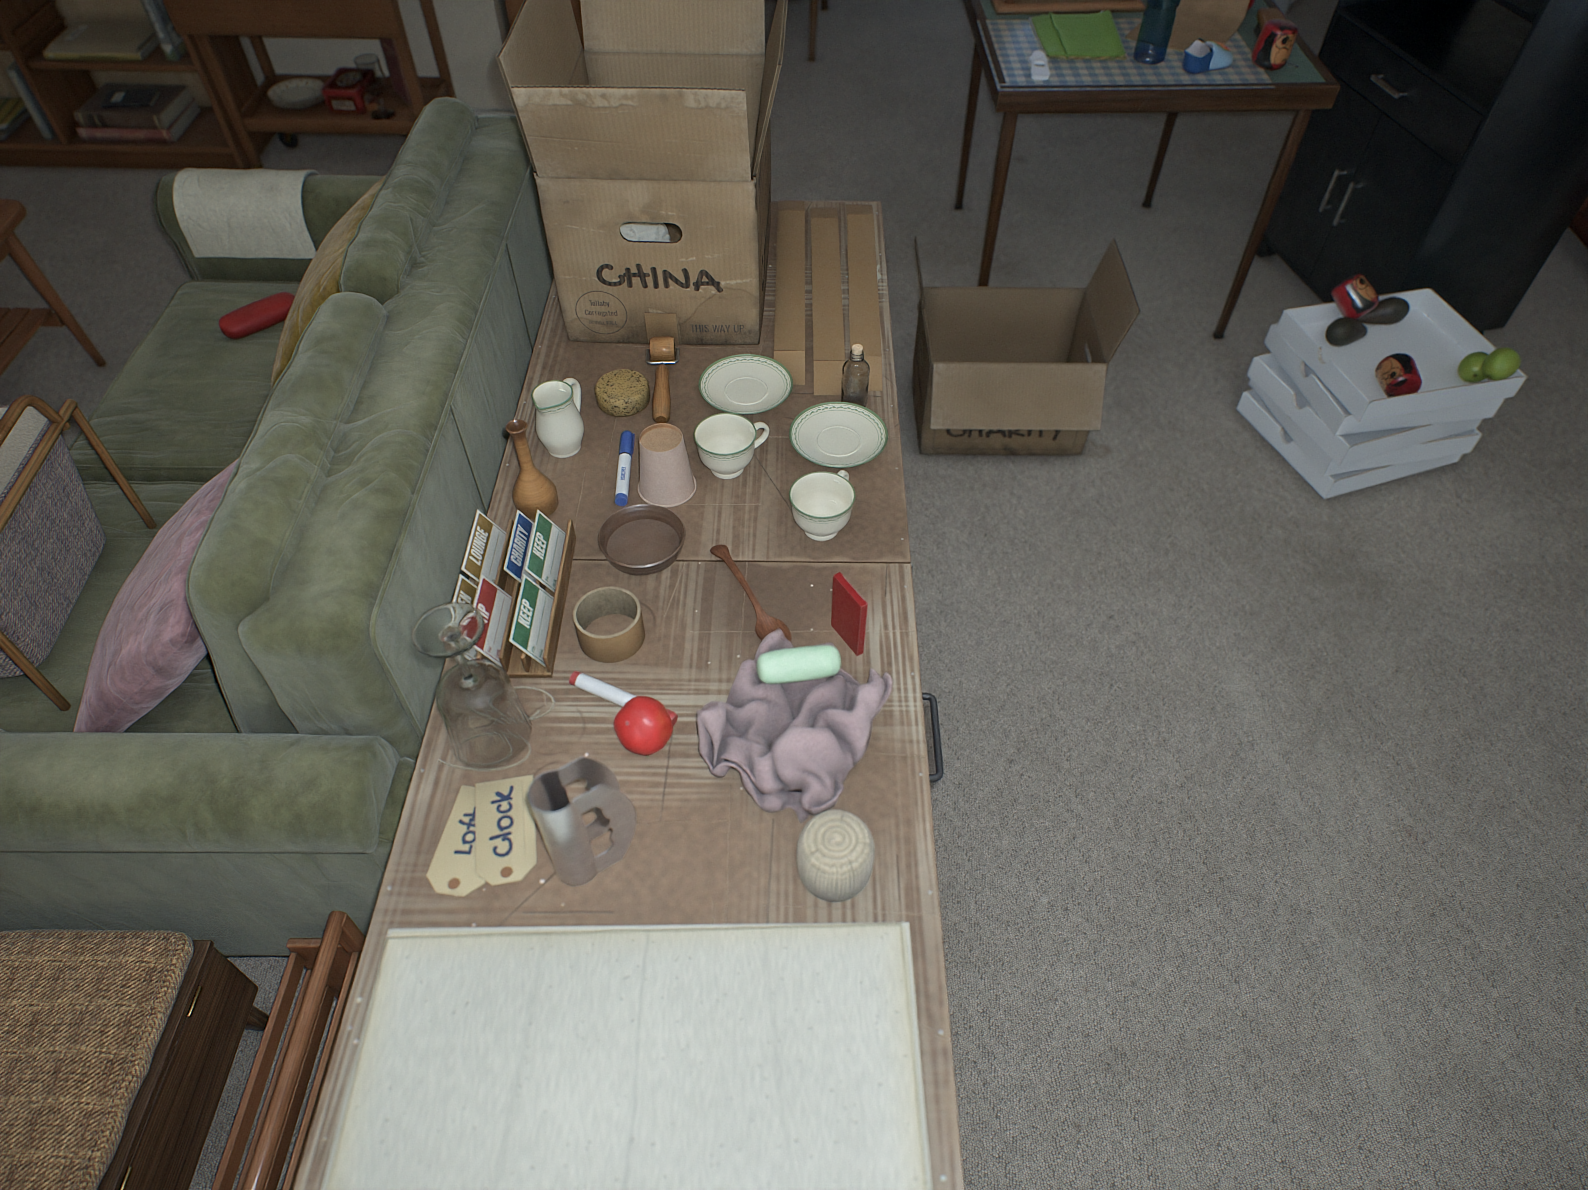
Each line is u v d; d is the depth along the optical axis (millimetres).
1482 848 1882
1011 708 2070
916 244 2405
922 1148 871
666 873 1051
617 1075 906
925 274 3062
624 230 1673
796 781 1065
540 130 1339
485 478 1639
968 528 2392
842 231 1835
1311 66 2386
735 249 1489
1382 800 1943
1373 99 2560
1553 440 2596
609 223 1464
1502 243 2545
